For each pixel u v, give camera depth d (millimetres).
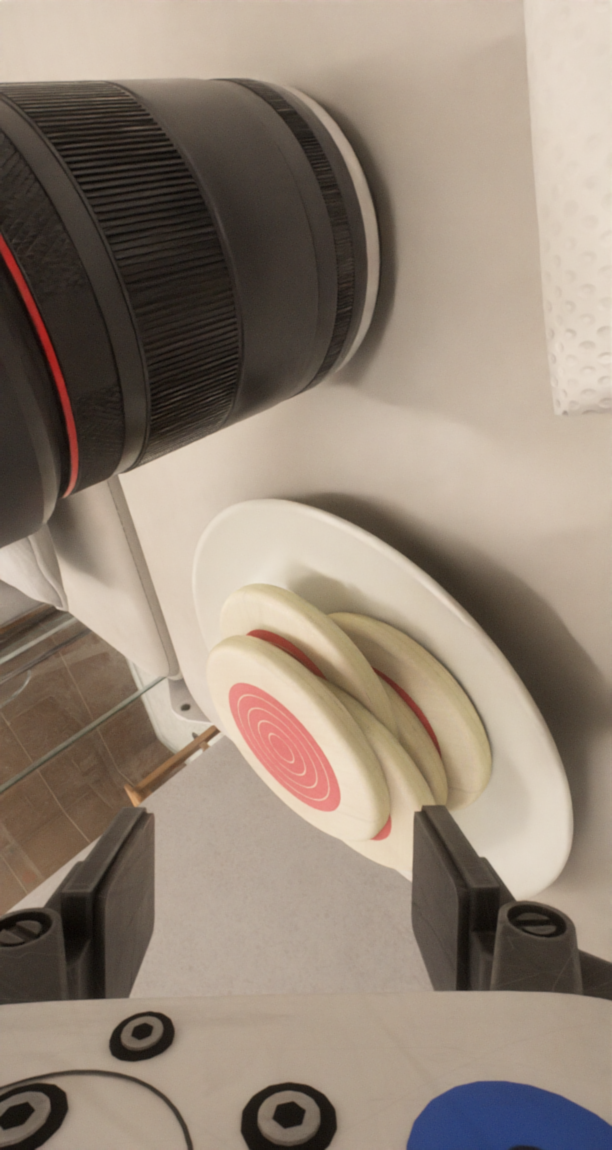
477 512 181
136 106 111
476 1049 60
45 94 104
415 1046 60
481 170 132
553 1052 60
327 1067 57
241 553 271
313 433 214
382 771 210
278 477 242
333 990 1170
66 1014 66
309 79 148
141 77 185
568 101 62
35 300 96
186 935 1275
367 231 143
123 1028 62
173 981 1207
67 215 98
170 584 392
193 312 115
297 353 144
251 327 127
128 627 514
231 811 1503
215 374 127
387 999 69
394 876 1338
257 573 277
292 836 1435
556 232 70
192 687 477
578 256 69
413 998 69
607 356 76
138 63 183
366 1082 55
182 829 1475
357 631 229
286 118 129
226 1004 68
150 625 500
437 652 218
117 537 444
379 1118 51
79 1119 51
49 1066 57
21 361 94
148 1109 52
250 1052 59
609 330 74
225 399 137
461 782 232
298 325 138
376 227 146
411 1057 59
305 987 1179
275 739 242
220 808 1512
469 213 138
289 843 1422
